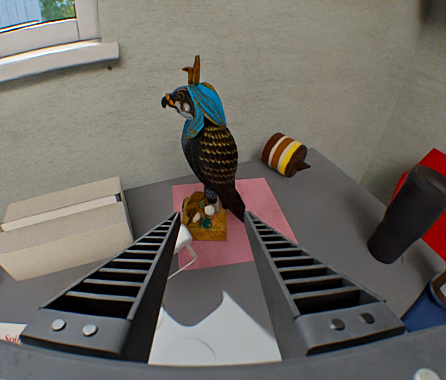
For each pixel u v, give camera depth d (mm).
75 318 57
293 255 109
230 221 425
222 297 312
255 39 449
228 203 361
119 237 330
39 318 54
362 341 53
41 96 336
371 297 69
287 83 558
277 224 425
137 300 69
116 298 70
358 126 819
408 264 358
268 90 549
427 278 332
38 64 283
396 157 910
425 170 298
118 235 327
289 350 64
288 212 452
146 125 471
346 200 490
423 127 759
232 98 521
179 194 473
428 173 296
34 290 281
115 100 408
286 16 439
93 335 52
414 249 385
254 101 552
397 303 300
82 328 54
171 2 339
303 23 465
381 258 357
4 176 377
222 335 270
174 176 589
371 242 377
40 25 340
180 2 345
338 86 641
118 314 70
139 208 436
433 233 691
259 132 623
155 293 89
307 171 568
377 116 840
